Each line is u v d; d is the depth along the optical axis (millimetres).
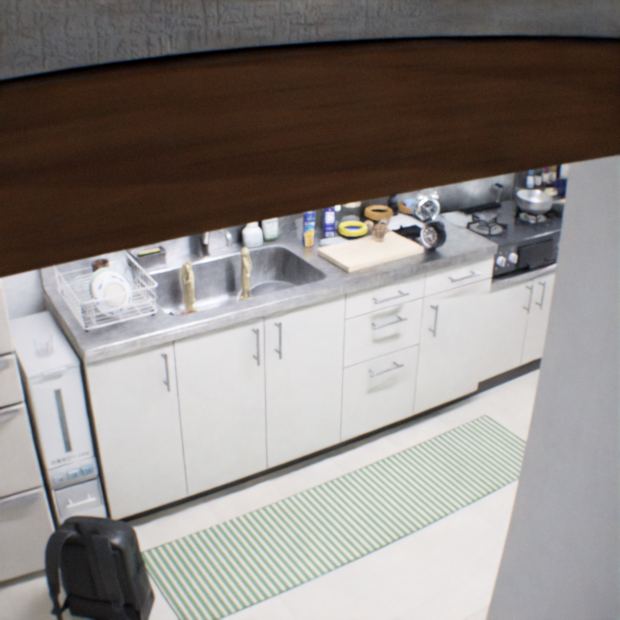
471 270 3489
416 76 176
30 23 134
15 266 143
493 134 197
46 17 135
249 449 3193
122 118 144
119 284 2784
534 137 205
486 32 193
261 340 3008
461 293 3513
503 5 193
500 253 3652
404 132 181
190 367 2880
